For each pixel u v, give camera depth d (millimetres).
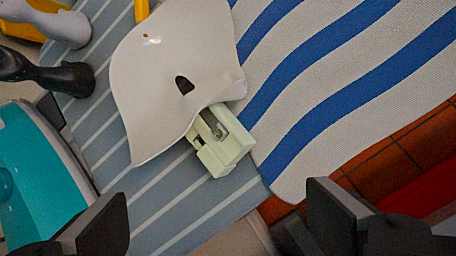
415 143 984
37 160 380
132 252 355
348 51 269
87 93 395
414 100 245
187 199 329
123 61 323
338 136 265
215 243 863
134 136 300
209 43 322
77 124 412
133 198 361
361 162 1048
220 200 312
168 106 317
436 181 773
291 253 1072
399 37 252
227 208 308
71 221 95
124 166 370
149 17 322
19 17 338
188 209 327
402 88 248
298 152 279
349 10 271
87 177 401
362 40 265
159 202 344
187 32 328
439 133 959
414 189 802
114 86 319
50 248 69
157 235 342
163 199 342
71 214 351
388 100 251
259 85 302
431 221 720
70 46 418
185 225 327
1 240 404
